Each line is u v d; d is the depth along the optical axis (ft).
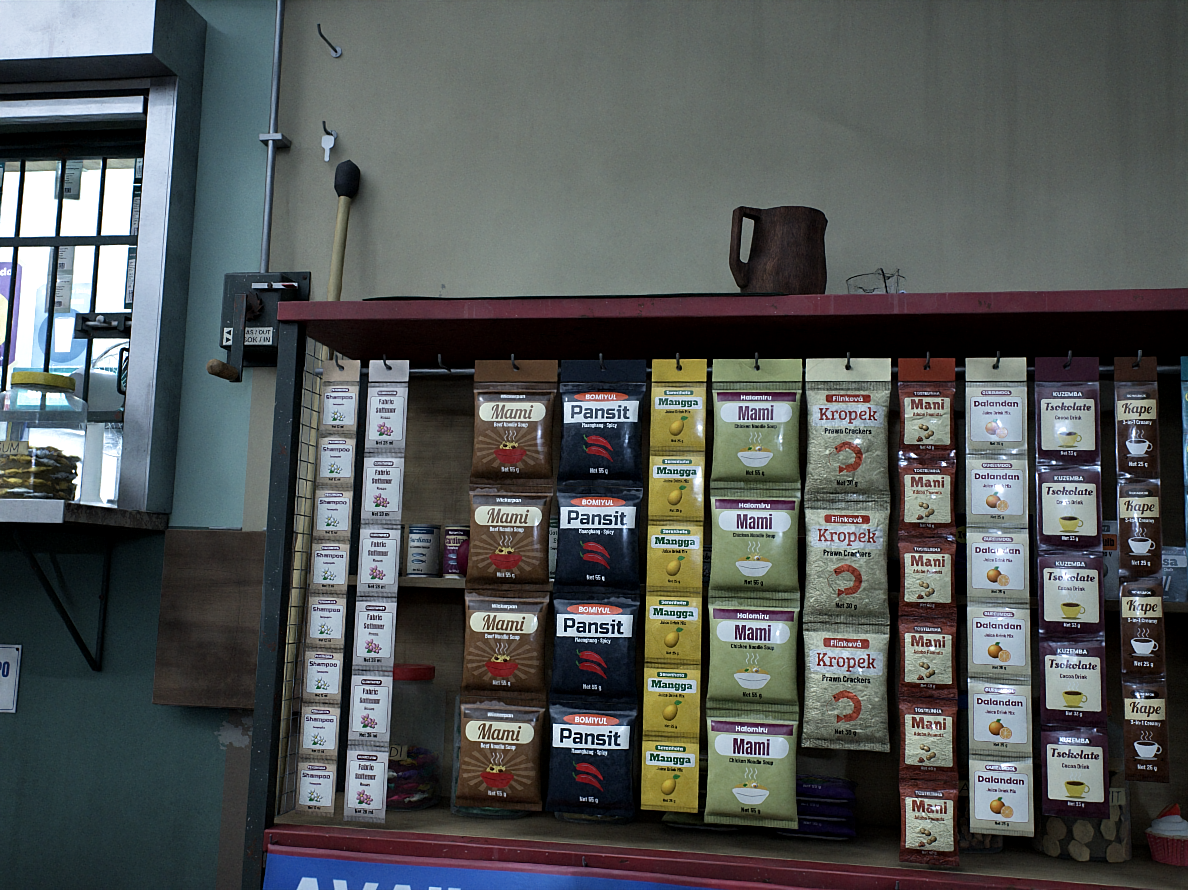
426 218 6.803
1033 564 5.730
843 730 5.055
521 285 6.649
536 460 5.444
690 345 5.881
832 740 5.101
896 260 6.289
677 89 6.628
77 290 14.945
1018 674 4.994
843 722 5.044
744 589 5.241
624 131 6.653
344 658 6.455
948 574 5.069
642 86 6.668
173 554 6.626
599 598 5.350
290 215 6.959
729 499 5.279
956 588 5.789
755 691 5.141
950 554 5.089
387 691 5.472
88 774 6.744
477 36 6.887
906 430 5.177
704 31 6.642
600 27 6.757
